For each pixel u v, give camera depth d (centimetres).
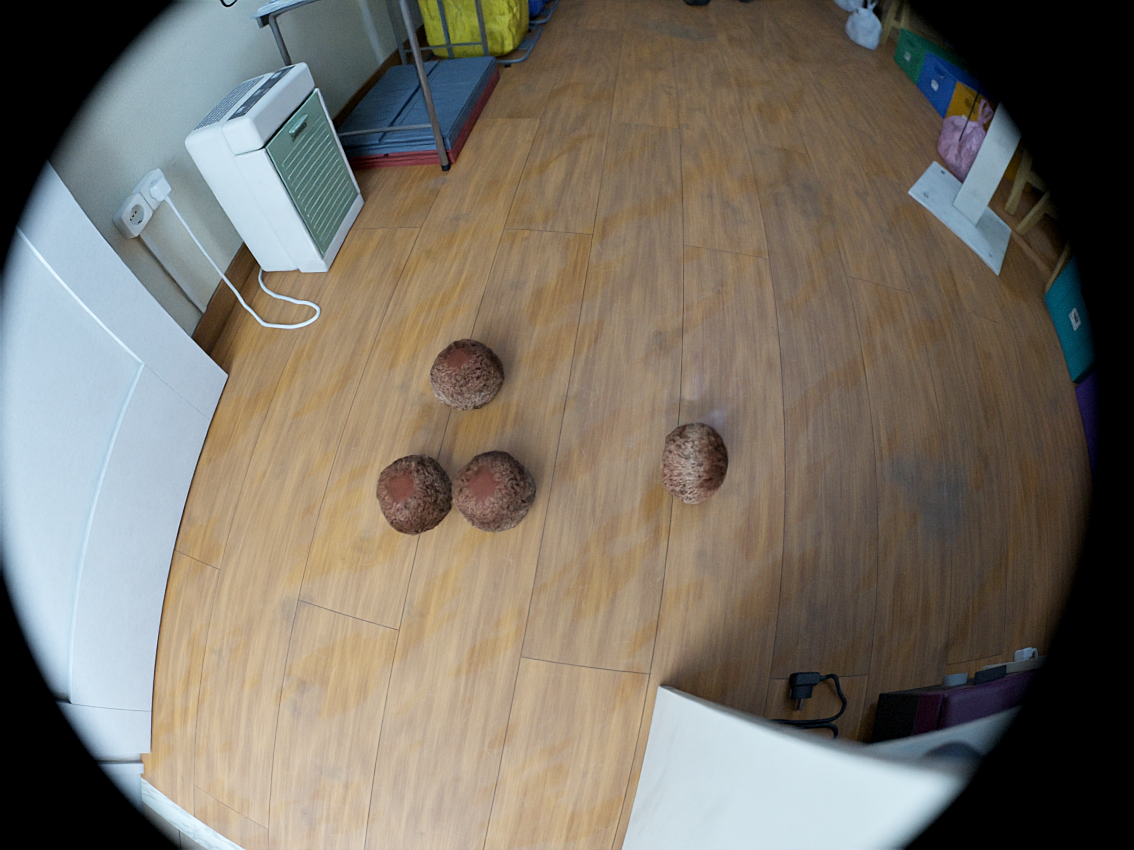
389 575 76.8
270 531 81.0
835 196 106.9
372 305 100.0
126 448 66.6
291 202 85.9
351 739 65.1
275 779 61.2
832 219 103.1
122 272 60.0
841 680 62.8
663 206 106.1
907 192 108.5
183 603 75.5
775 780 19.9
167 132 68.0
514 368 90.8
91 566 56.2
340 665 70.6
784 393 84.7
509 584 75.1
